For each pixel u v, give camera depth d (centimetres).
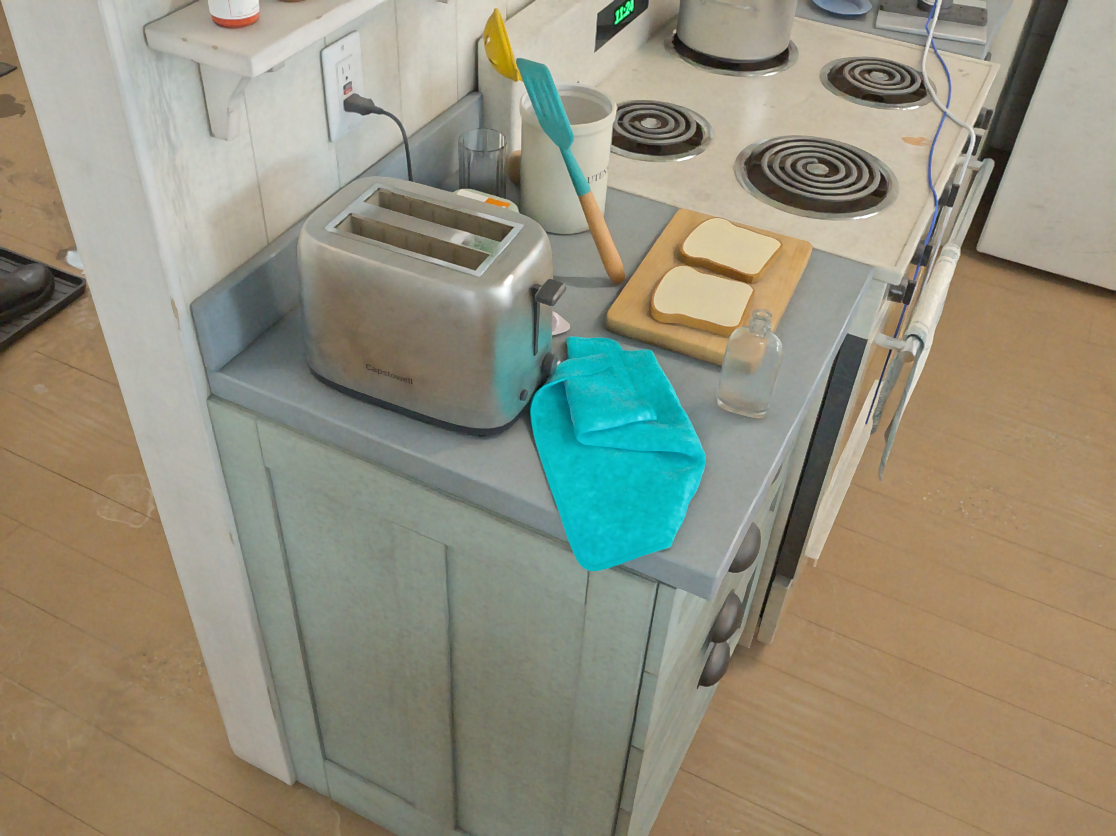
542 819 148.6
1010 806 183.9
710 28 181.0
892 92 177.9
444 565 120.0
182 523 140.4
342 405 116.1
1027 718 197.0
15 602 205.3
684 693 145.2
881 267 141.2
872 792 184.6
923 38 197.7
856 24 201.1
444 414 111.9
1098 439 254.9
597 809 137.7
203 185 109.5
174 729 187.1
